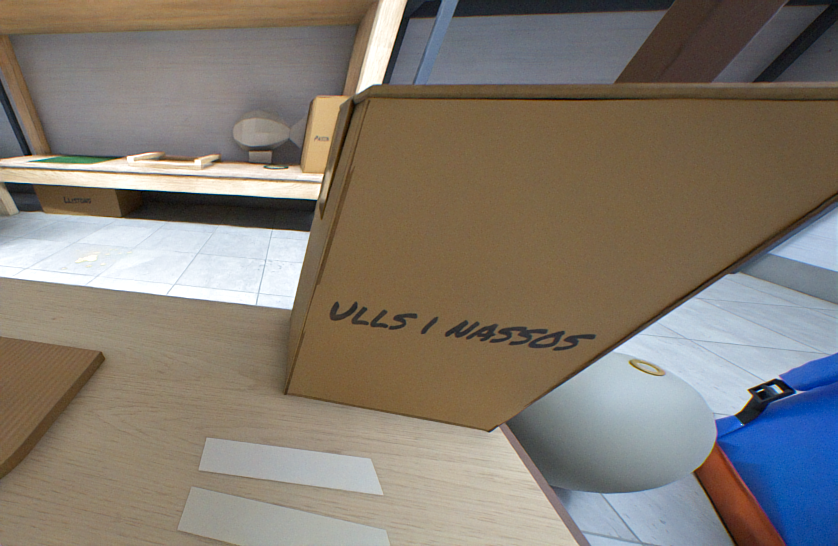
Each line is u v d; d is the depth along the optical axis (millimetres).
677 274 130
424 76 805
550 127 107
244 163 1383
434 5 1003
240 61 1246
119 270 942
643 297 140
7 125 1620
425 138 117
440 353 191
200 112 1403
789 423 355
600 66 1065
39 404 235
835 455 311
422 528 179
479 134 112
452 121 112
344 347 207
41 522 179
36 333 336
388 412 250
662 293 137
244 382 278
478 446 226
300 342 214
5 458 197
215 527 177
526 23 1029
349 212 143
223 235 1253
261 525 178
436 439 230
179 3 903
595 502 378
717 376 578
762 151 99
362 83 865
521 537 176
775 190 105
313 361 226
